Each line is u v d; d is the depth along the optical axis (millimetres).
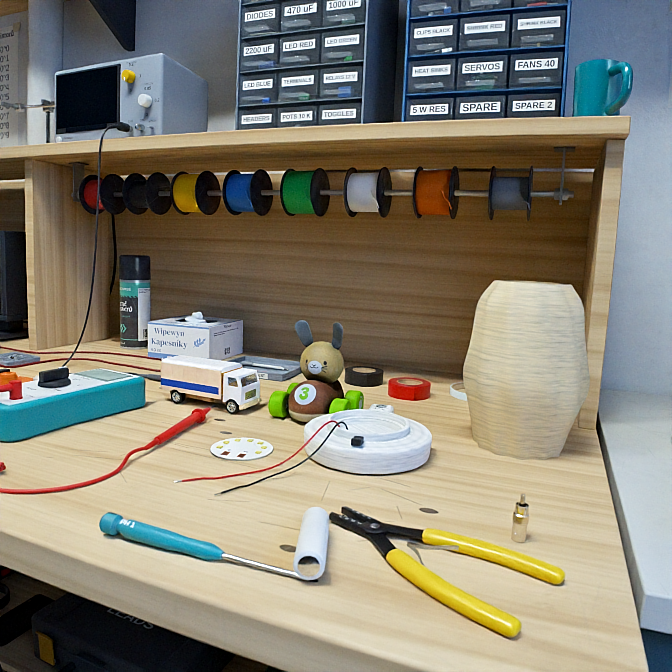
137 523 348
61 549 336
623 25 782
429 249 910
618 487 470
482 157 748
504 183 671
